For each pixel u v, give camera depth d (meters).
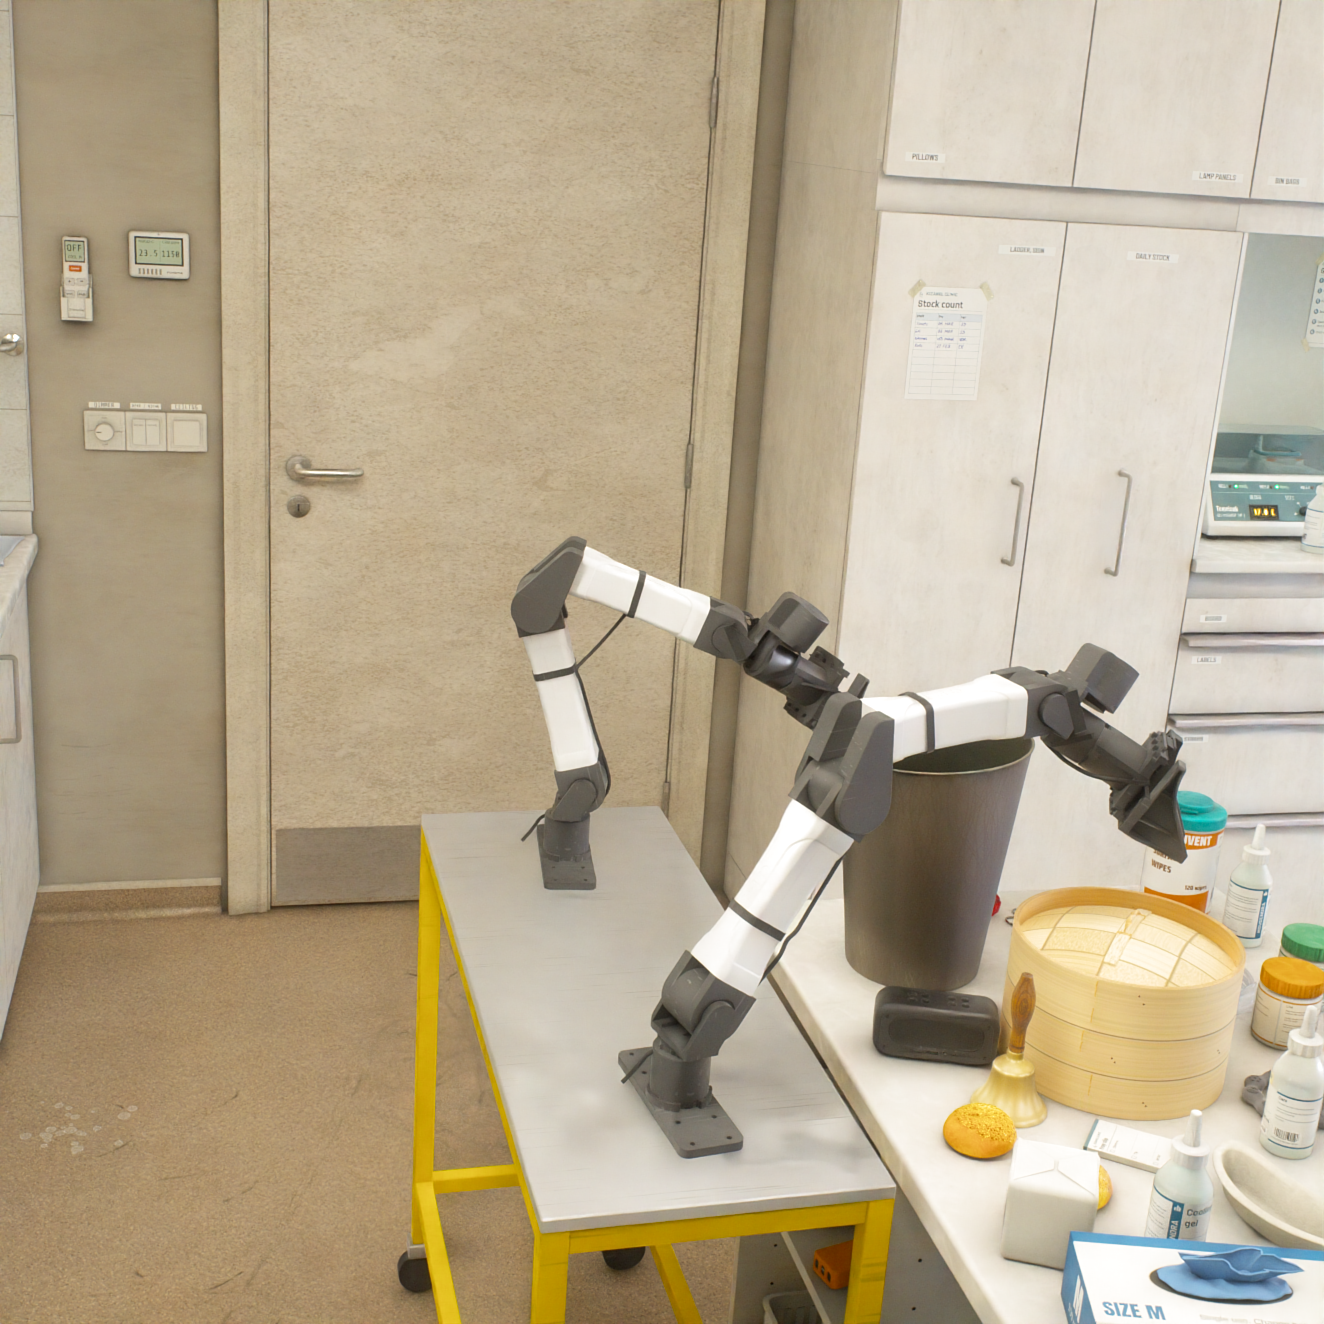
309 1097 3.265
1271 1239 1.680
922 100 3.141
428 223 3.617
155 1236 2.843
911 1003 1.957
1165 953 1.910
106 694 3.760
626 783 4.113
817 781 1.807
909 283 3.240
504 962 2.114
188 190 3.491
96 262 3.491
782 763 3.791
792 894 1.799
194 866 3.926
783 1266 2.494
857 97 3.300
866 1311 1.762
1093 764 1.929
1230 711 3.697
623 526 3.918
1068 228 3.282
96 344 3.538
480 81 3.557
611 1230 1.656
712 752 4.147
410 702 3.925
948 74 3.138
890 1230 1.739
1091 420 3.414
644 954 2.158
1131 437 3.446
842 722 1.814
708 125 3.693
